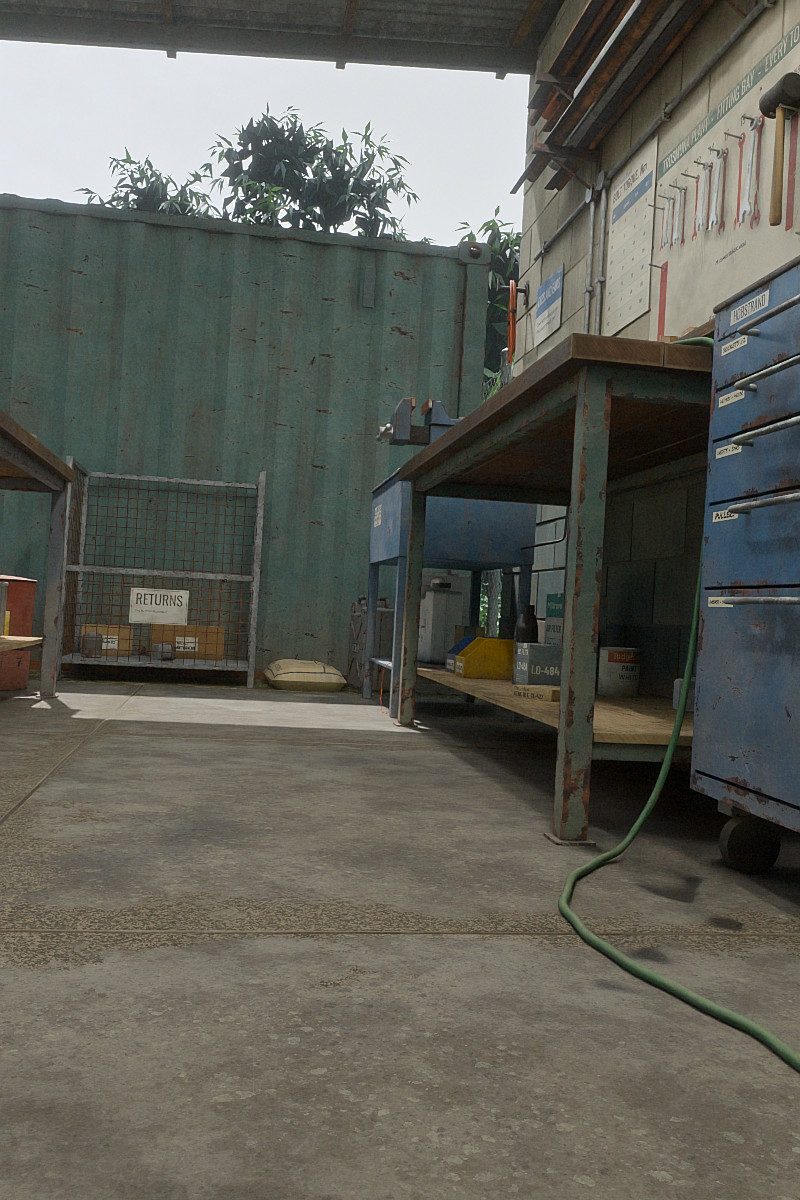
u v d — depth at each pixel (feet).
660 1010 3.484
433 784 7.822
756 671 5.030
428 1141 2.534
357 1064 2.939
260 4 14.760
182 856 5.201
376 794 7.261
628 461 9.544
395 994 3.493
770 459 5.015
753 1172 2.475
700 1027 3.355
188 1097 2.688
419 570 11.695
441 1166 2.422
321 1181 2.330
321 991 3.482
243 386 17.852
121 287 17.538
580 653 6.014
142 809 6.295
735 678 5.233
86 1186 2.258
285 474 17.945
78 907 4.260
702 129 9.448
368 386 18.287
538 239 15.088
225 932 4.074
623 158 11.556
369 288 18.130
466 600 16.762
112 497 17.481
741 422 5.326
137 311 17.534
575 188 13.483
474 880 5.055
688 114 10.079
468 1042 3.134
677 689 7.786
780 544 4.878
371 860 5.341
